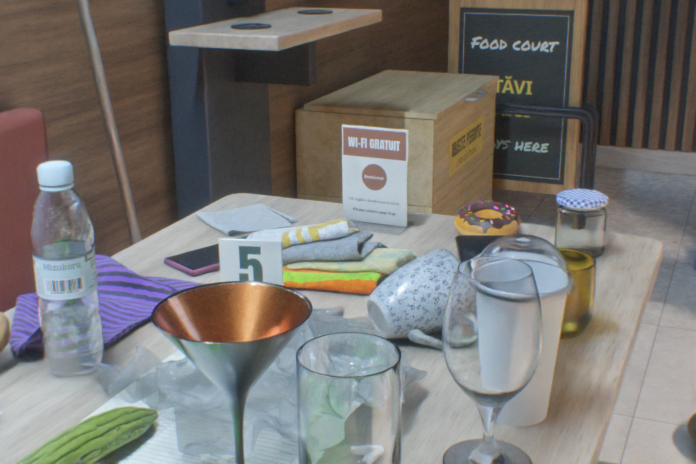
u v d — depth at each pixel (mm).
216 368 688
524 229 1441
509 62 3601
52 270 955
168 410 924
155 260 1326
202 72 2231
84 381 984
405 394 951
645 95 4549
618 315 1132
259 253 1095
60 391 964
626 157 4677
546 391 887
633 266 1288
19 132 1744
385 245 1331
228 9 2297
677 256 3511
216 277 1262
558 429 885
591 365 1008
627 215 3988
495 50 3608
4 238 1738
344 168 1458
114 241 2183
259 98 2492
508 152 3702
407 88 3184
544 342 860
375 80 3341
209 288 761
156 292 1176
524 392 875
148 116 2252
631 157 4668
